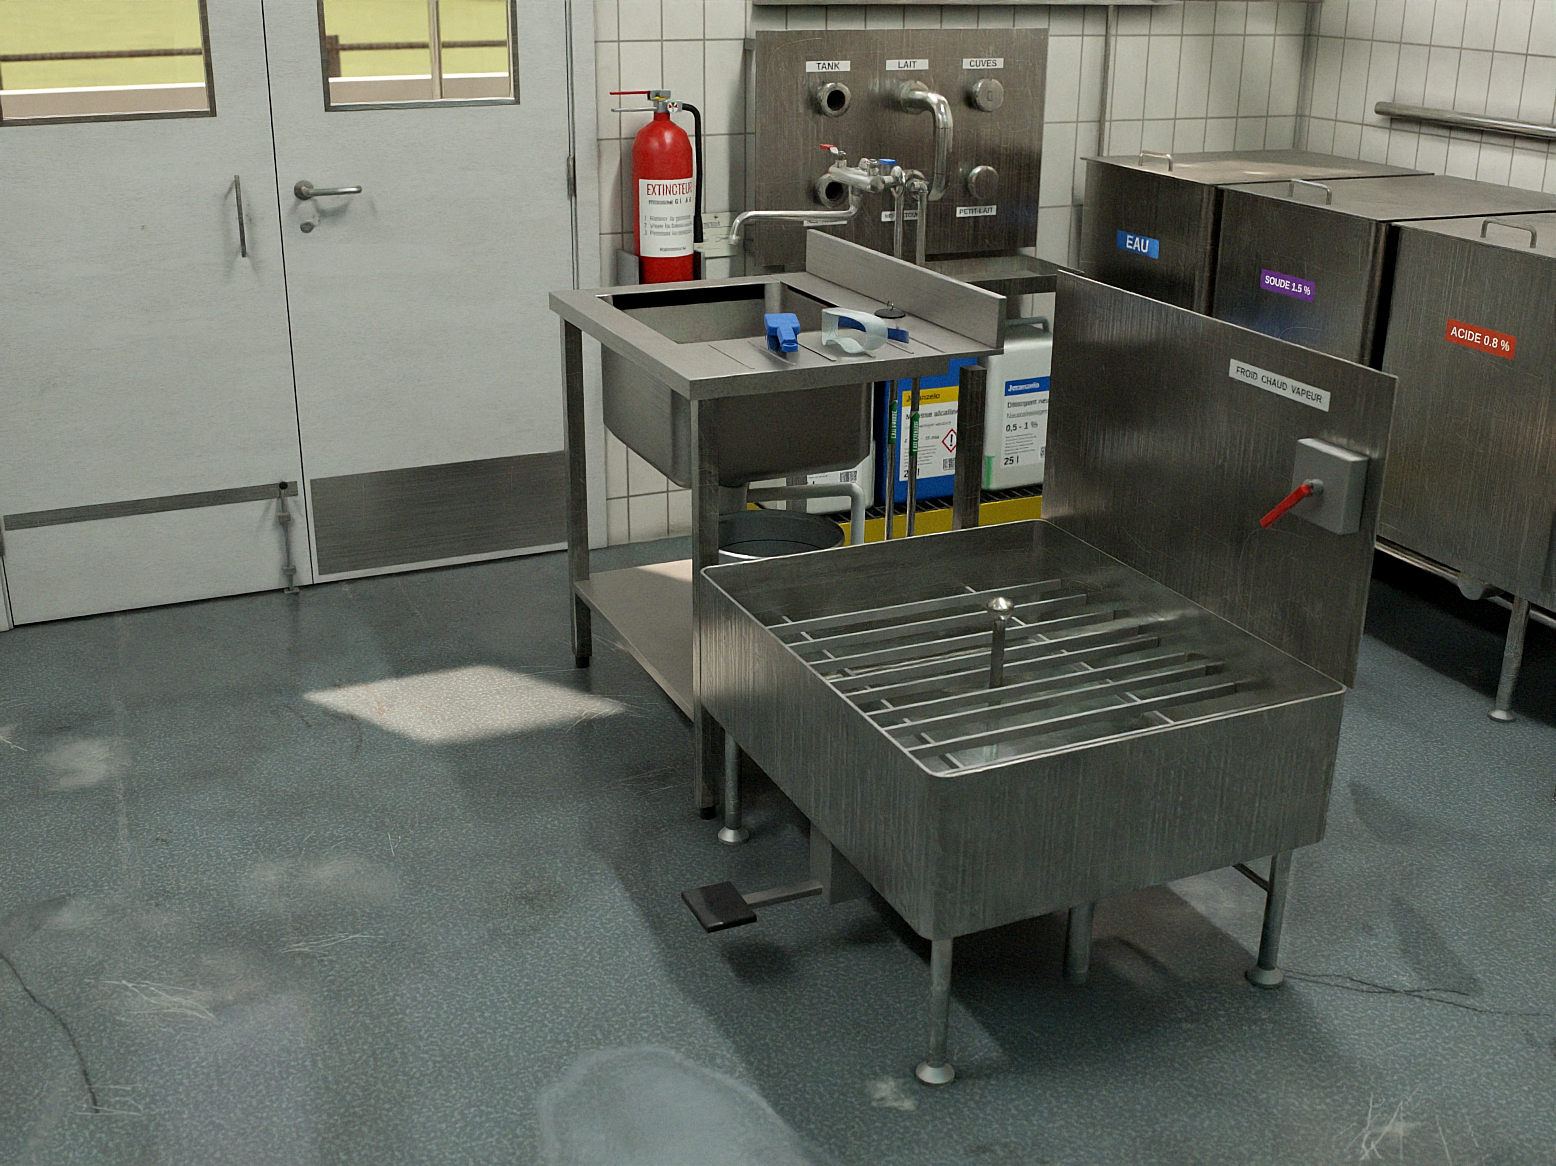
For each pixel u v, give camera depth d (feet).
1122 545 10.189
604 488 15.486
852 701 9.194
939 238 15.581
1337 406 8.303
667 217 14.290
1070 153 16.389
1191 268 14.807
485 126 13.986
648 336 10.767
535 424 15.050
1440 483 12.449
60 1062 8.393
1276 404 8.721
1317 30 16.980
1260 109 17.145
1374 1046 8.622
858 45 14.616
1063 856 8.038
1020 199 15.799
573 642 13.038
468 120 13.912
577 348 12.189
